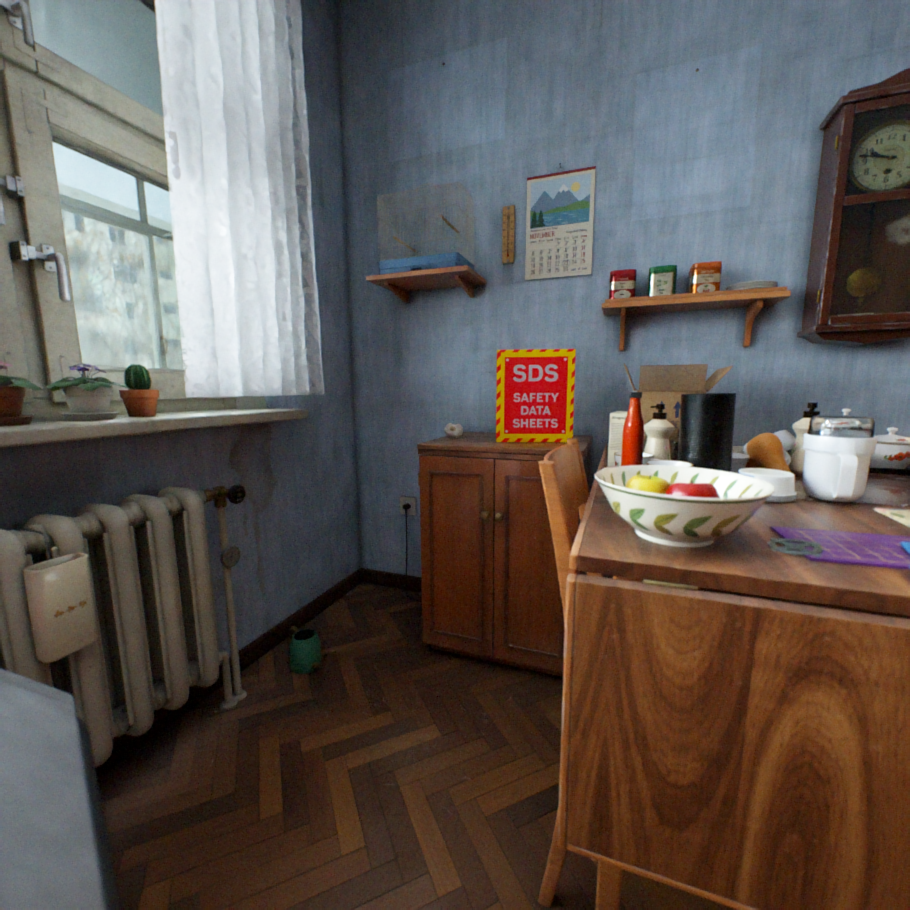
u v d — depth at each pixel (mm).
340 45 1840
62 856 276
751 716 496
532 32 1583
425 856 909
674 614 509
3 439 794
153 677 1156
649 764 546
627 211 1563
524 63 1607
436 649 1631
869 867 477
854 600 467
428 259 1623
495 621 1472
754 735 498
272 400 1597
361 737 1220
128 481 1142
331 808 1014
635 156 1529
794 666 474
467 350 1845
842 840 483
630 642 532
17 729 352
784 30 1343
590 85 1545
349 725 1264
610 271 1611
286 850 922
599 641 545
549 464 694
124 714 1041
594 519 716
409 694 1391
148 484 1191
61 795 320
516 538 1402
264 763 1137
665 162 1501
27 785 309
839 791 476
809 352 1440
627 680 540
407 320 1920
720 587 511
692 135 1463
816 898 501
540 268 1689
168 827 972
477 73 1669
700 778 527
